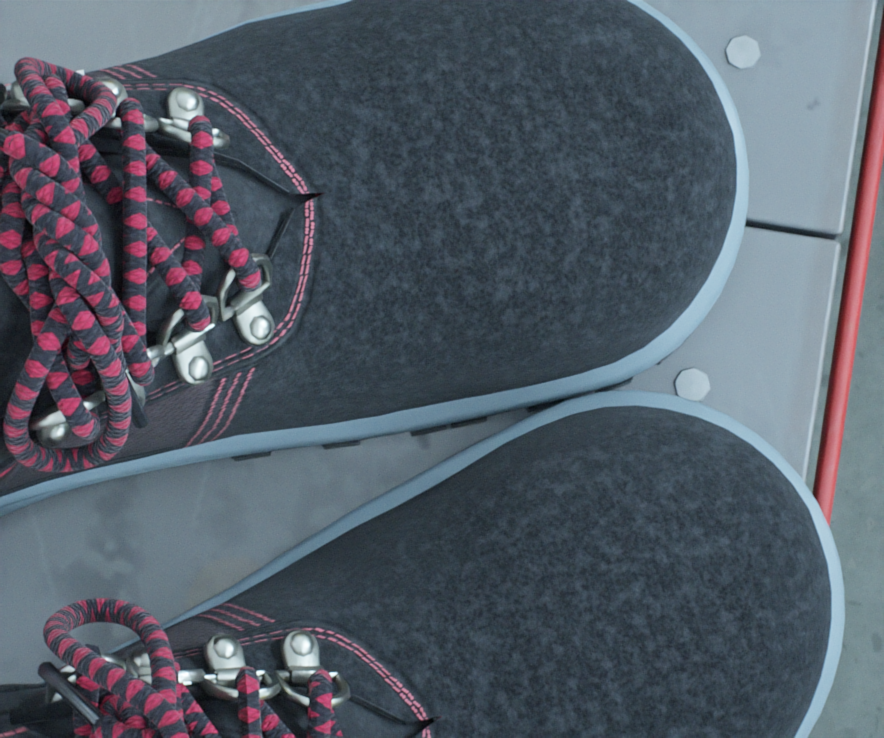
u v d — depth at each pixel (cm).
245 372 45.6
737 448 47.3
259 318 44.9
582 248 46.7
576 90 46.9
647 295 47.3
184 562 52.6
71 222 40.5
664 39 47.8
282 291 45.6
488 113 46.7
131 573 52.6
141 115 43.2
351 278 46.1
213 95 46.2
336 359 46.8
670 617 45.8
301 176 46.1
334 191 46.2
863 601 126.6
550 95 46.8
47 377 41.1
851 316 62.5
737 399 52.7
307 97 46.6
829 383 62.5
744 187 49.3
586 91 46.9
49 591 52.5
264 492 52.7
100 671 39.8
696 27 53.6
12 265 41.1
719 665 45.7
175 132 44.2
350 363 47.0
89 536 52.7
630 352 49.1
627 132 47.0
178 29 53.8
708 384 52.7
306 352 46.3
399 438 52.8
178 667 42.0
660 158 47.0
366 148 46.5
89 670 40.0
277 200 46.0
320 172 46.2
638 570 45.8
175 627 46.0
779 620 46.1
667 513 46.1
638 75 47.1
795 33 53.5
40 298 41.0
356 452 52.8
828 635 47.0
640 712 45.6
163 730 39.2
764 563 46.2
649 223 46.9
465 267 46.4
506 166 46.6
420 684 45.0
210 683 42.6
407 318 46.7
